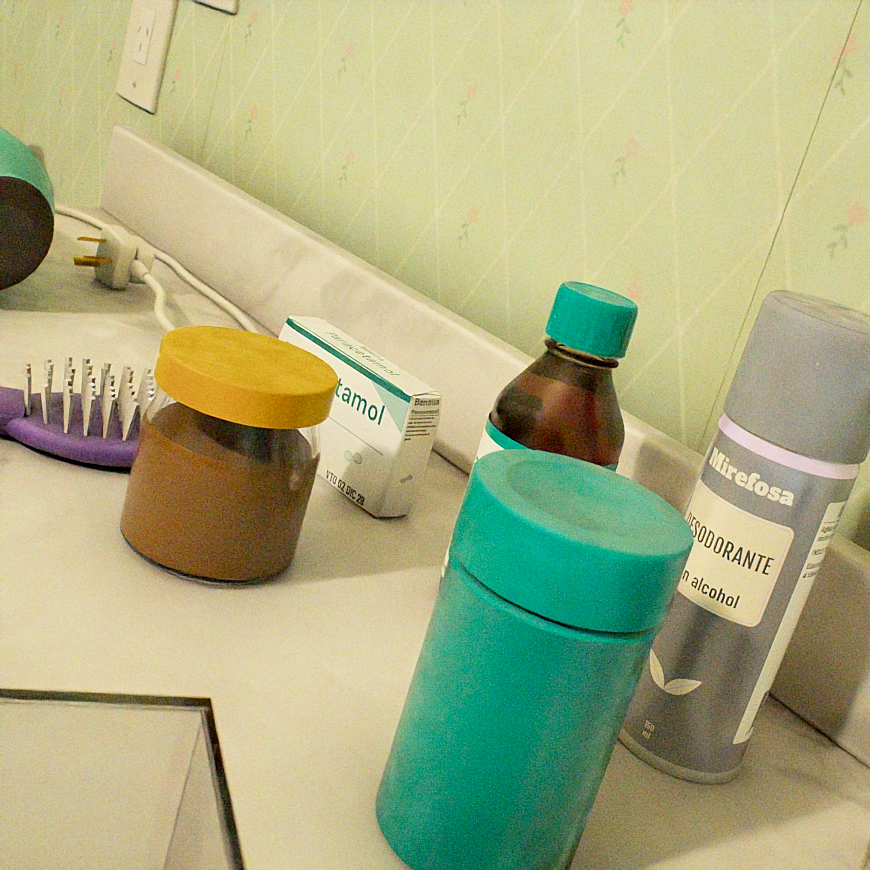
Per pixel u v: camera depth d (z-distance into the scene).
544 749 0.289
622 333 0.422
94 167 1.058
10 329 0.615
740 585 0.369
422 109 0.704
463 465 0.603
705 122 0.545
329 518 0.504
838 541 0.451
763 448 0.360
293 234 0.730
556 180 0.617
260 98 0.845
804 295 0.379
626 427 0.522
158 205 0.869
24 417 0.483
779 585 0.368
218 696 0.358
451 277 0.679
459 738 0.294
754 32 0.526
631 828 0.354
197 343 0.425
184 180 0.839
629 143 0.580
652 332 0.566
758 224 0.521
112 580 0.405
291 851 0.303
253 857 0.297
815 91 0.501
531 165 0.632
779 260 0.513
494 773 0.292
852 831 0.387
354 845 0.312
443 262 0.685
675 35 0.560
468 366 0.602
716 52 0.541
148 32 0.967
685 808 0.372
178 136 0.938
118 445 0.484
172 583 0.414
